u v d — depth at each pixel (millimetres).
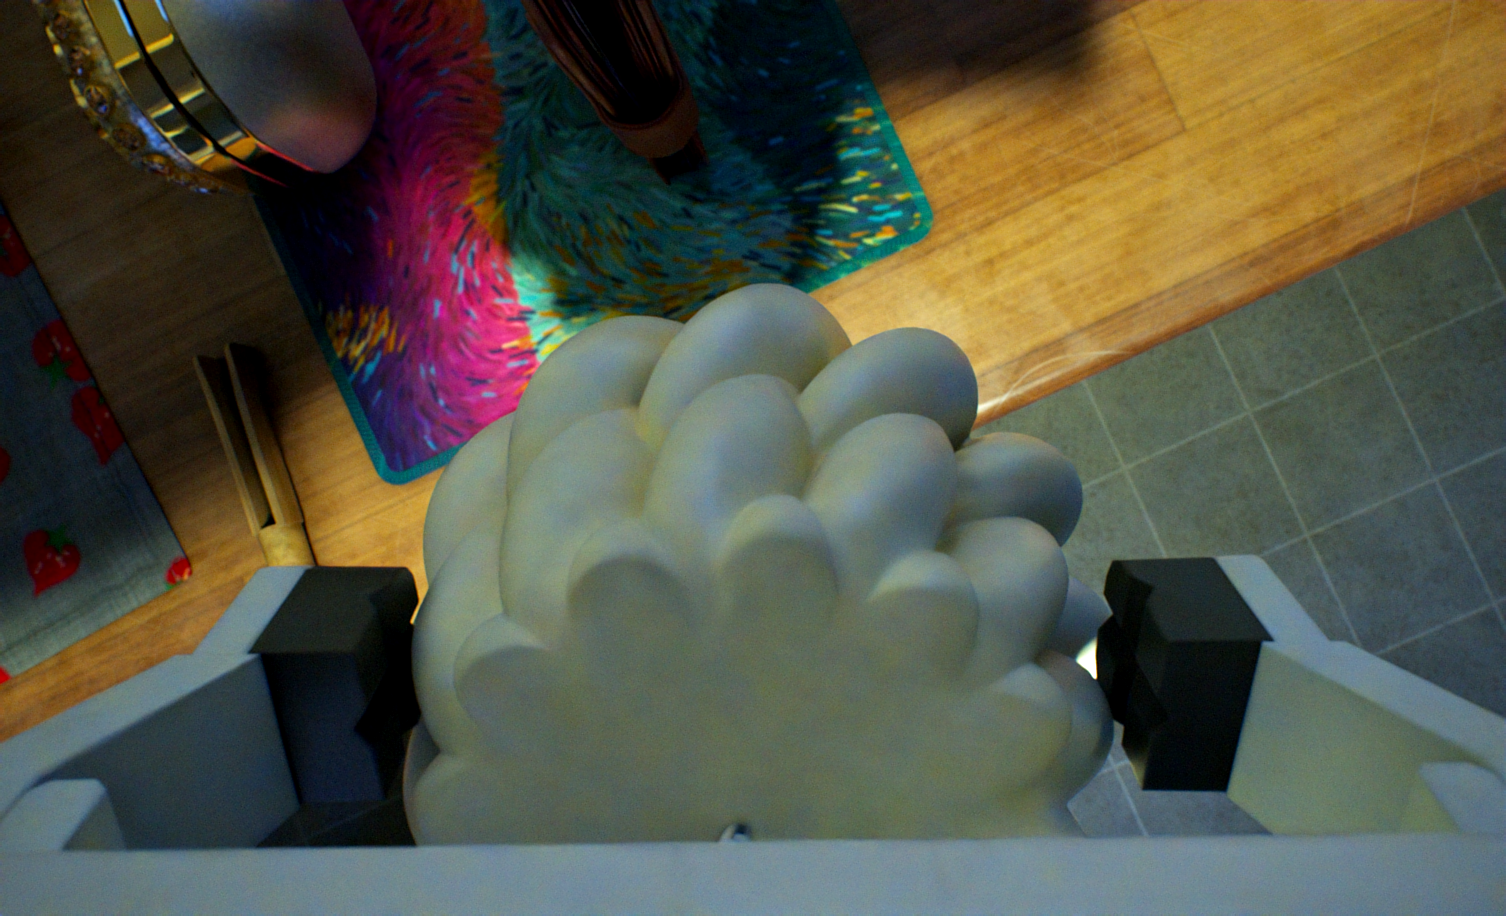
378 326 340
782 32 330
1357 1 322
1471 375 1195
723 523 94
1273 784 99
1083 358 328
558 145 335
